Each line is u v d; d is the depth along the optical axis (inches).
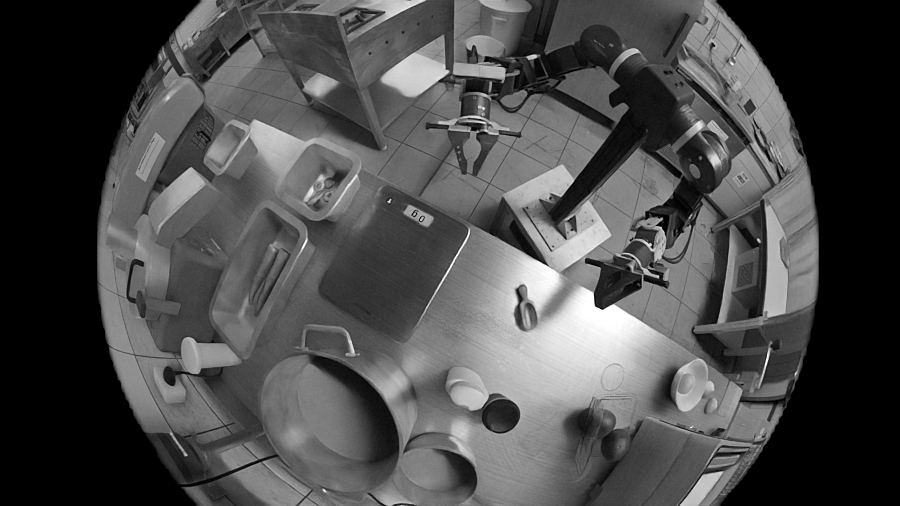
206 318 18.28
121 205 11.62
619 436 16.24
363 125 58.33
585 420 18.13
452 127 19.46
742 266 46.05
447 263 22.09
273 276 21.26
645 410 19.84
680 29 24.11
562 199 35.92
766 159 31.54
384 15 34.19
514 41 68.07
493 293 22.46
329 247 23.15
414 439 18.82
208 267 17.12
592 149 66.58
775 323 23.33
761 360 37.61
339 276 21.73
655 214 18.83
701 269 59.43
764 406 24.50
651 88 13.68
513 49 71.86
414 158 64.76
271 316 19.70
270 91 72.56
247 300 21.69
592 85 56.24
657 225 19.11
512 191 42.79
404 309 21.24
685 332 55.44
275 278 21.35
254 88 73.83
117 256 11.05
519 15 56.91
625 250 17.44
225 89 75.90
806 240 19.25
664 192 64.48
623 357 21.18
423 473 18.43
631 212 62.63
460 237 22.57
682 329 55.66
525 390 20.67
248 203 24.16
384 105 59.66
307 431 16.59
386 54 41.70
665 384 20.37
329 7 35.92
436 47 75.46
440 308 22.15
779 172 29.29
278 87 72.80
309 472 12.40
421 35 44.22
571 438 19.53
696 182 14.86
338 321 21.74
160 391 9.59
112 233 5.79
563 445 19.38
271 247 21.62
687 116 12.94
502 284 22.63
